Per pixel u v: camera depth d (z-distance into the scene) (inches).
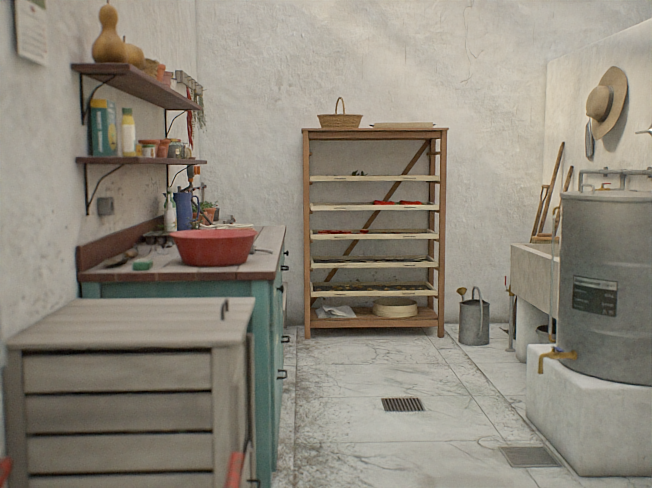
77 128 92.37
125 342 67.94
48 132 81.85
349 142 203.38
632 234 104.08
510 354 176.13
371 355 175.59
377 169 204.55
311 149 203.31
